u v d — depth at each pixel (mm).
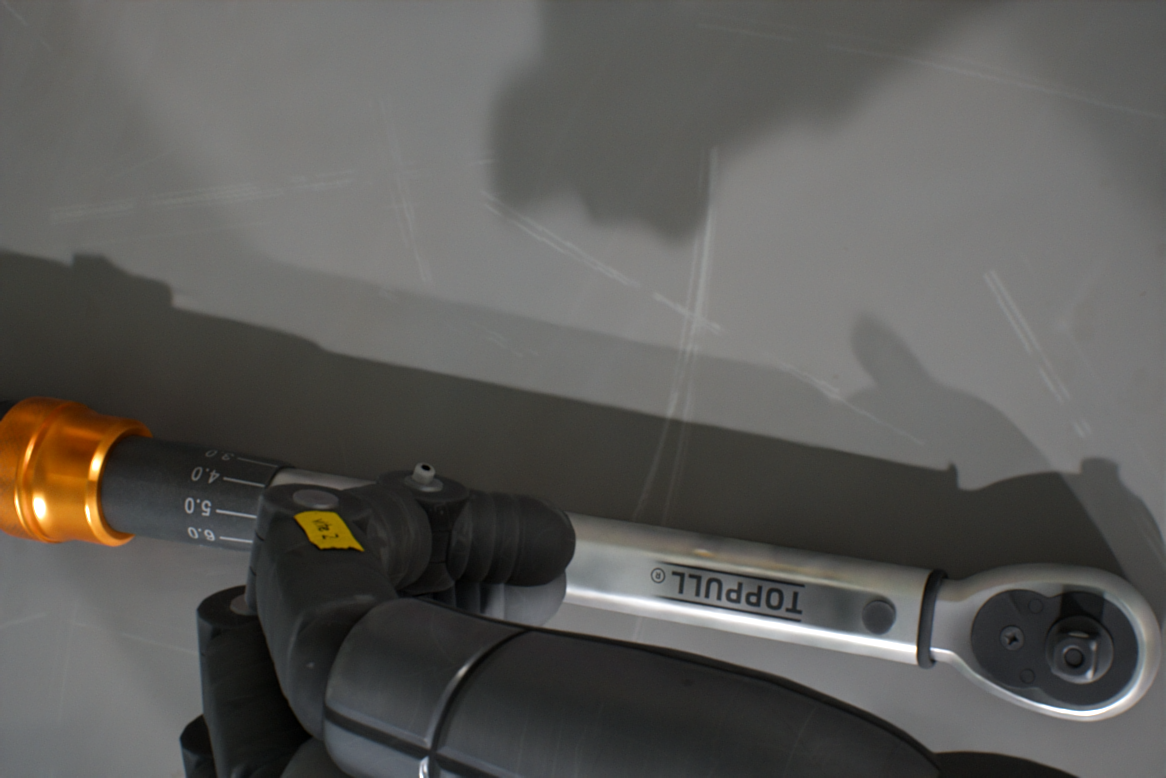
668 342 356
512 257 368
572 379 364
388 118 378
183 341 398
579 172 362
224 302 394
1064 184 326
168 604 401
